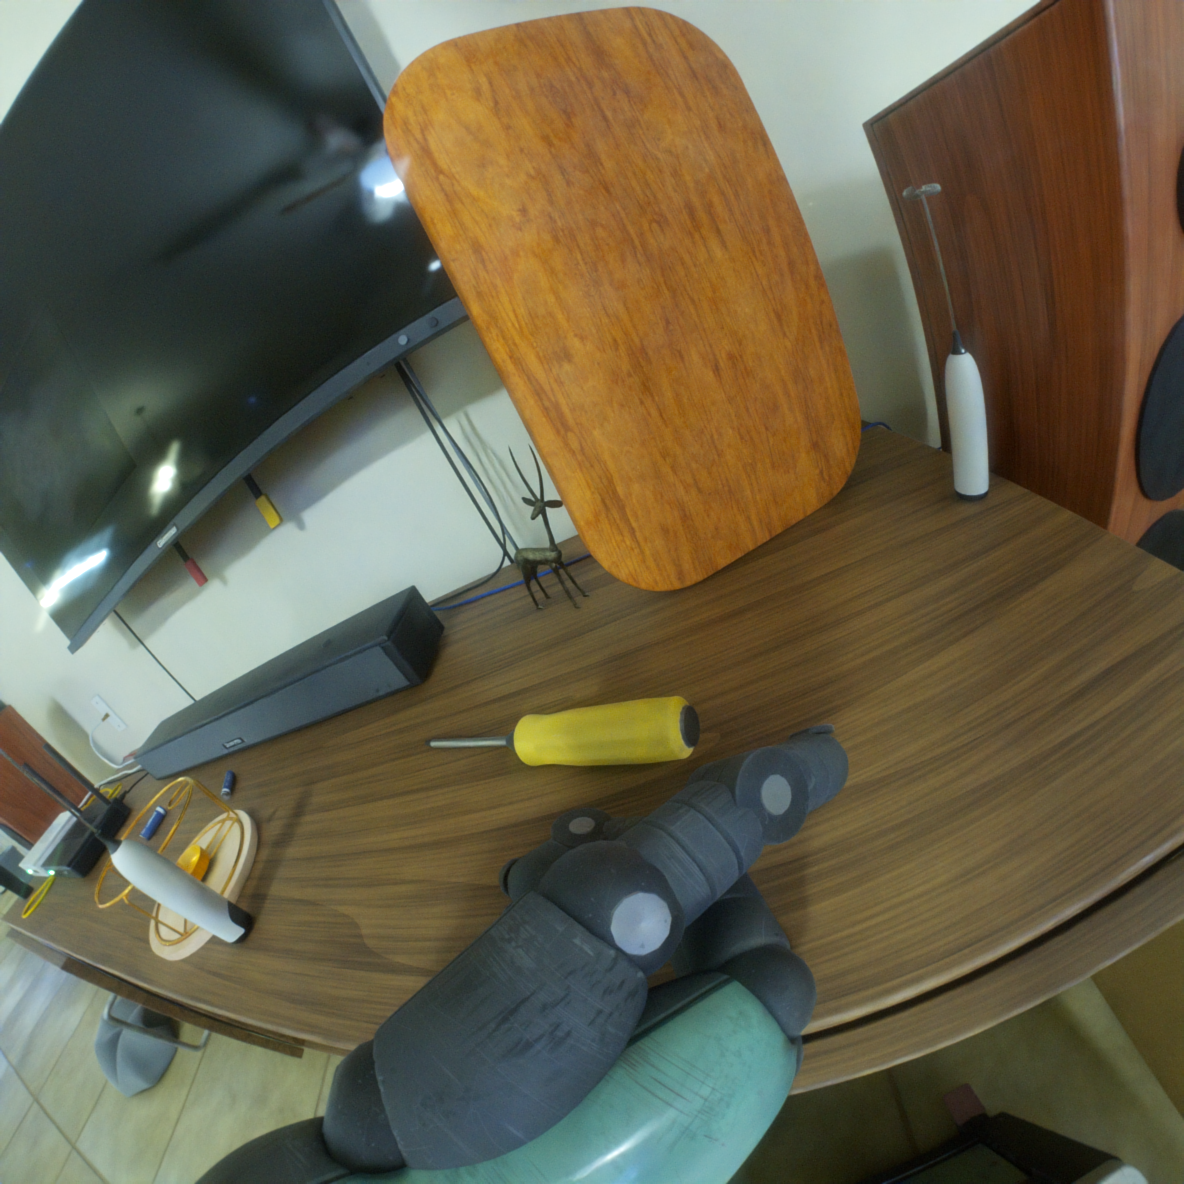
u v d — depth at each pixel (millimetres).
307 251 291
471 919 175
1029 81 107
